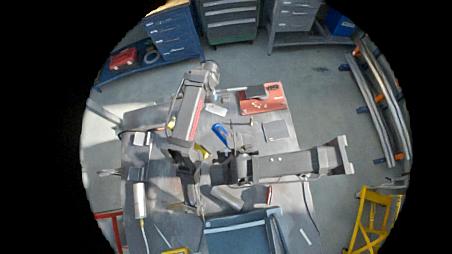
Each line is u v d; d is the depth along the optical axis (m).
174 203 0.698
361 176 1.564
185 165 0.437
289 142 0.772
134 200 0.641
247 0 1.290
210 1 1.264
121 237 0.761
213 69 0.491
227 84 1.824
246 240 0.611
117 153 1.622
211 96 0.531
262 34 2.032
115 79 1.875
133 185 0.658
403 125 1.275
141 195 0.655
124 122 0.800
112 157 1.610
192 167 0.440
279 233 0.503
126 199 0.701
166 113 0.810
